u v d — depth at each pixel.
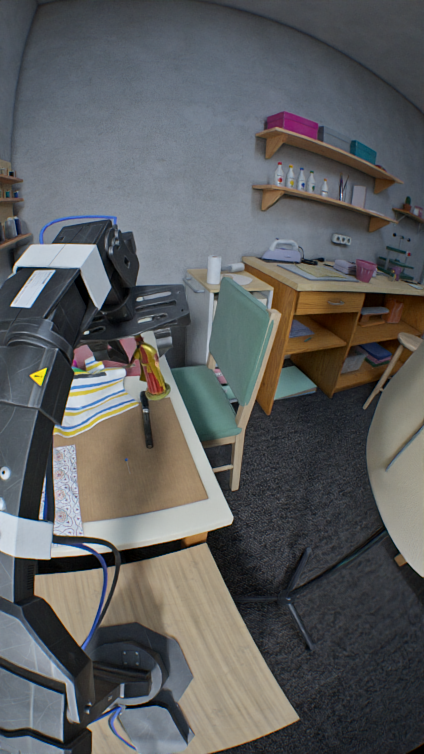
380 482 0.278
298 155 1.401
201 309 1.457
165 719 0.147
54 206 1.179
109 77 0.837
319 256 1.888
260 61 0.942
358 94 1.147
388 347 2.400
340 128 1.322
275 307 1.476
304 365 2.152
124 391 0.702
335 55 0.914
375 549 0.918
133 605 0.372
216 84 1.014
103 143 1.075
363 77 1.042
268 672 0.253
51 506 0.118
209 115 1.134
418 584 0.693
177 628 0.339
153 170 1.251
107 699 0.105
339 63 0.963
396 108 1.233
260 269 1.520
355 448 1.481
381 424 0.311
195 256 1.617
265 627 0.686
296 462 1.411
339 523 1.071
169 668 0.260
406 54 0.550
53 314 0.138
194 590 0.412
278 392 1.882
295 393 1.891
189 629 0.339
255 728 0.140
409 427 0.247
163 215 1.417
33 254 0.158
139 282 1.594
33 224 1.185
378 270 1.977
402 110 1.245
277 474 1.345
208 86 1.015
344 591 0.773
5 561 0.076
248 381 0.894
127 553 0.948
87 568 0.854
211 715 0.174
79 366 0.789
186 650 0.300
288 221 1.661
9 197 0.895
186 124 1.139
